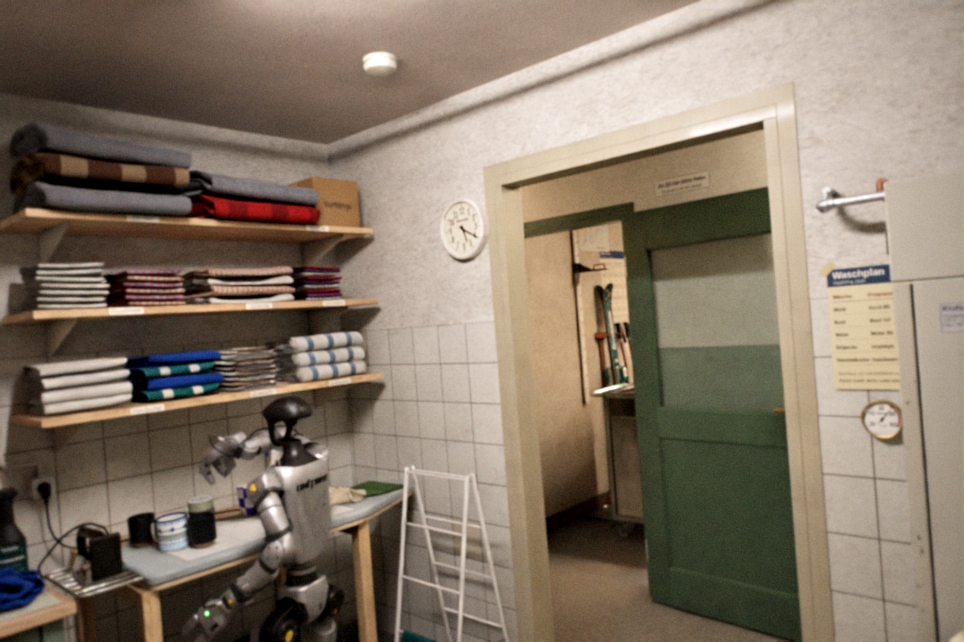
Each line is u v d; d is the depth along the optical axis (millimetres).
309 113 2664
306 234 2741
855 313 1706
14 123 2242
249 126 2772
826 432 1769
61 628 1743
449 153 2620
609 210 3679
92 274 2161
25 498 2207
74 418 2018
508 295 2454
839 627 1772
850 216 1706
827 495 1775
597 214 3730
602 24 2041
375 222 2934
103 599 2357
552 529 4846
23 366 2164
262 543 2133
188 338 2622
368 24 1922
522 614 2488
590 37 2131
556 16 1962
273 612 1993
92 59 2017
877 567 1705
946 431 1056
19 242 2234
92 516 2347
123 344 2450
